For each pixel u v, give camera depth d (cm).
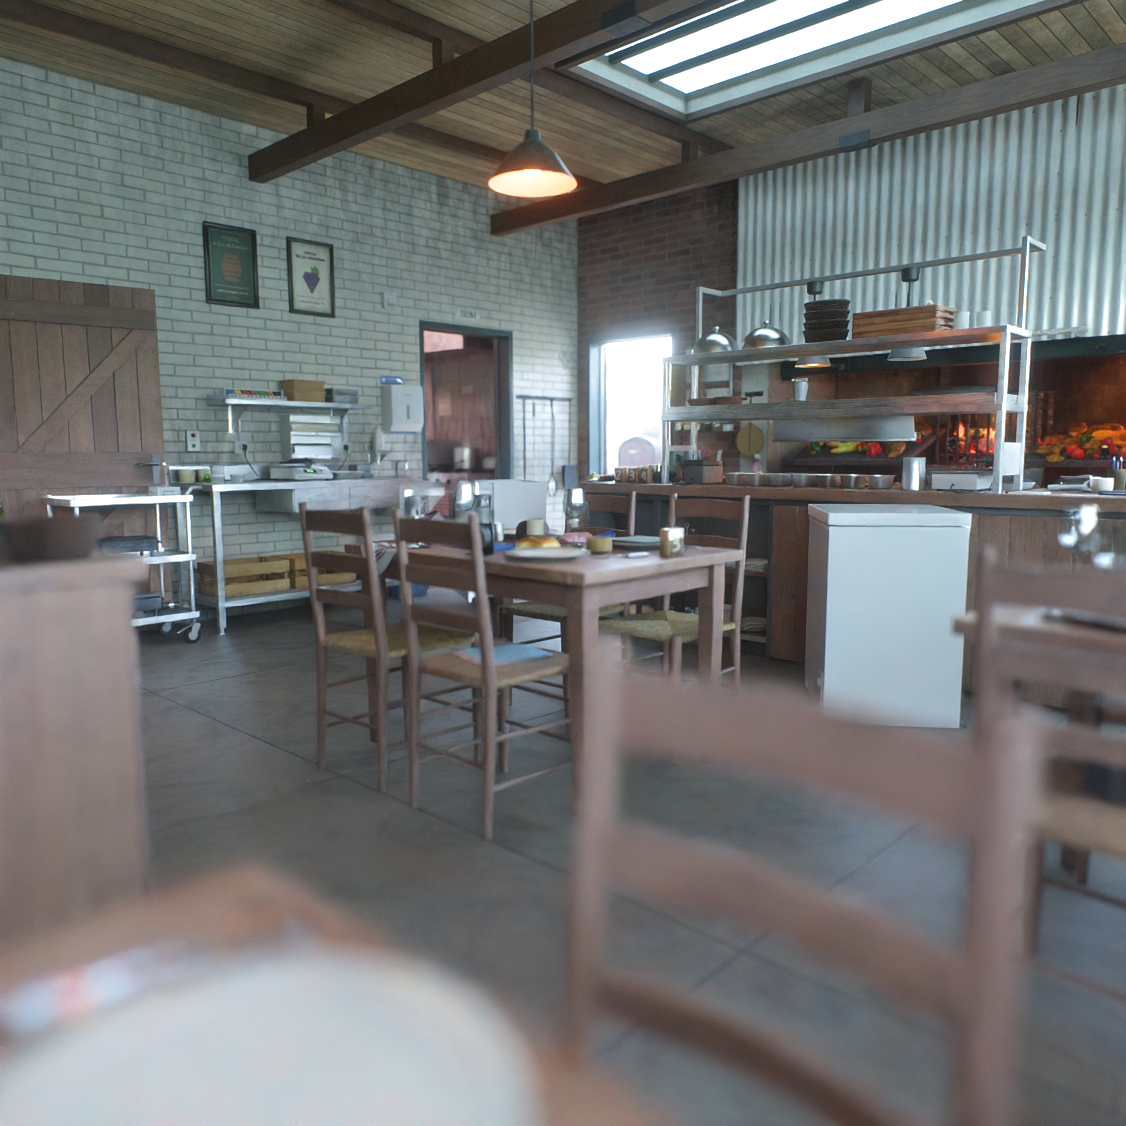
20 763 148.9
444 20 447.6
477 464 910.4
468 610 624.3
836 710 66.1
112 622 157.6
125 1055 46.2
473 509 610.8
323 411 643.3
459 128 597.2
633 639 525.8
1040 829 153.9
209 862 241.9
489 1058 47.0
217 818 270.9
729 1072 159.4
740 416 468.0
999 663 153.6
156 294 553.9
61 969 59.3
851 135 523.5
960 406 391.7
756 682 427.3
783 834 258.1
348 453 660.7
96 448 525.1
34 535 154.4
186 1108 42.4
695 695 74.4
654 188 623.2
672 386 748.8
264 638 532.8
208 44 473.0
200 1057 45.9
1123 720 217.2
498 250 748.1
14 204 495.7
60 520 171.1
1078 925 208.1
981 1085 56.6
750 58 527.7
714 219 713.6
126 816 162.0
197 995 52.8
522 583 278.3
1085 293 533.8
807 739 68.2
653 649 499.4
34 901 152.2
